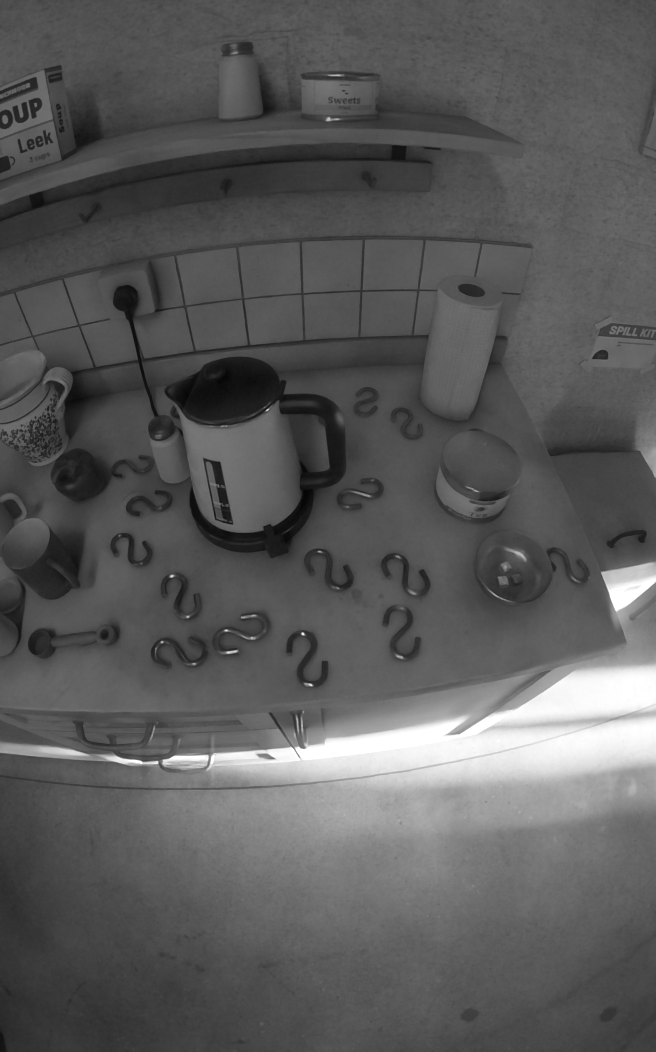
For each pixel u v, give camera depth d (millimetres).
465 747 1308
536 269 747
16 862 982
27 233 534
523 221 666
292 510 647
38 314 667
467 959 916
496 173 593
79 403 826
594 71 426
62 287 640
